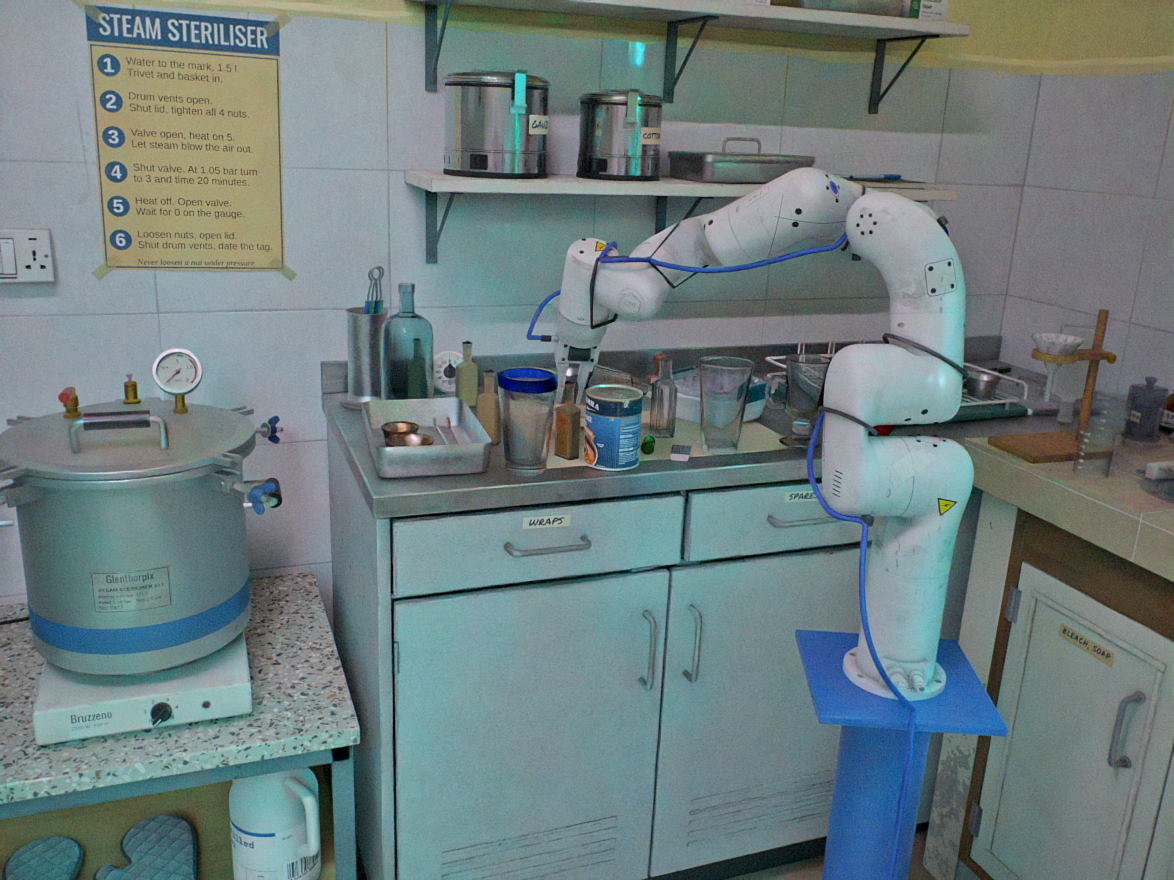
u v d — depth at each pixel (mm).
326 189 1854
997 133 2331
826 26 1938
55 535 1402
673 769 1771
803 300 2275
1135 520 1453
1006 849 1808
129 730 1468
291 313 1894
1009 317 2466
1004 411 1969
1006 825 1804
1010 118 2332
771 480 1666
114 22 1663
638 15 1891
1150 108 2072
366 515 1558
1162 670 1482
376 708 1592
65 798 1411
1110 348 2200
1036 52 2319
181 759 1444
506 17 1888
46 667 1526
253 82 1760
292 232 1854
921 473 1186
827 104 2159
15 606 1844
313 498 2009
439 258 1962
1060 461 1656
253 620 1831
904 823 1321
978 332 2475
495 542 1526
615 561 1609
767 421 1888
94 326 1783
